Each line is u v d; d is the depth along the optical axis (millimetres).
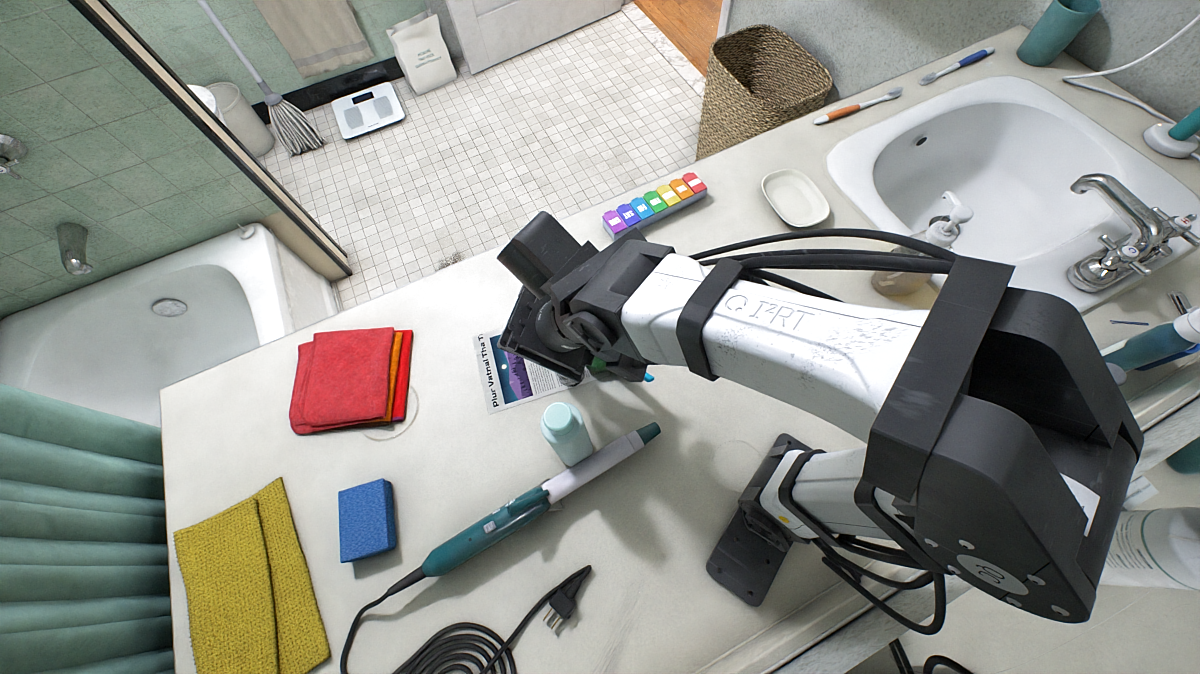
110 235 1285
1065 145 836
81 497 550
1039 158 876
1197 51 761
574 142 2065
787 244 741
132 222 1283
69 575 500
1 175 1071
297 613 540
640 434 582
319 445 633
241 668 515
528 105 2188
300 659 520
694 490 584
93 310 1352
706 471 593
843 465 333
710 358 282
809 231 333
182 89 1163
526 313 483
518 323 477
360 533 556
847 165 795
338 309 1731
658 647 513
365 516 564
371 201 1969
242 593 548
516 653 517
